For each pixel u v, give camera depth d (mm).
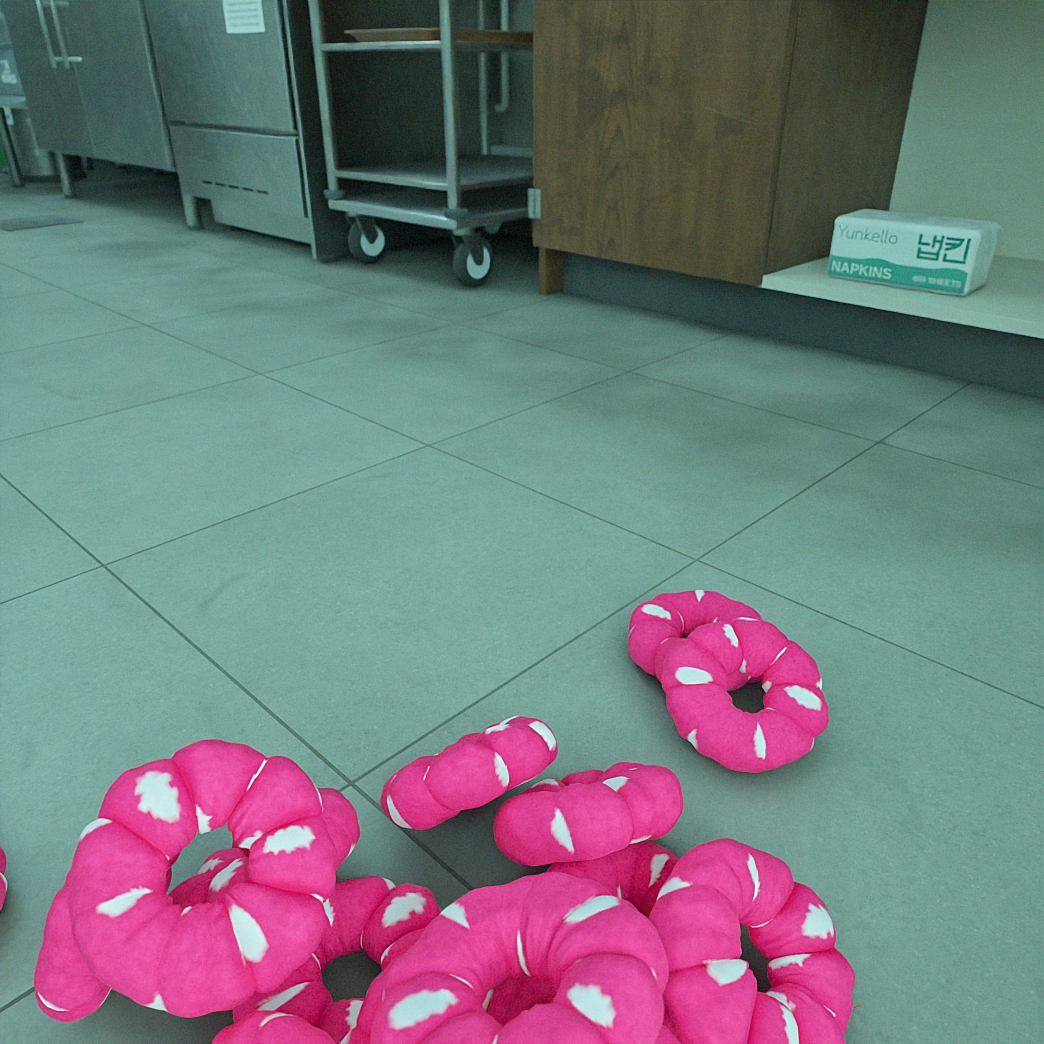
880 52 1416
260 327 1532
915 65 1521
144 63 2195
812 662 584
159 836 362
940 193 1570
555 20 1474
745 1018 362
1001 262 1480
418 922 435
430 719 618
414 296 1736
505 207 1808
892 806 546
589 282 1717
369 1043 350
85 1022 423
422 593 764
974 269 1242
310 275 1907
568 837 429
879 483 964
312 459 1022
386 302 1692
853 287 1315
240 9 1849
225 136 2077
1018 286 1321
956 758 583
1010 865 505
